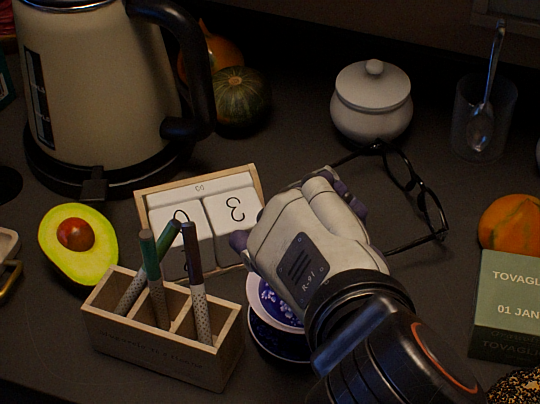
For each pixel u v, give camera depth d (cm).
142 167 90.8
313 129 98.5
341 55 102.1
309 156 95.6
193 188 84.1
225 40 101.5
